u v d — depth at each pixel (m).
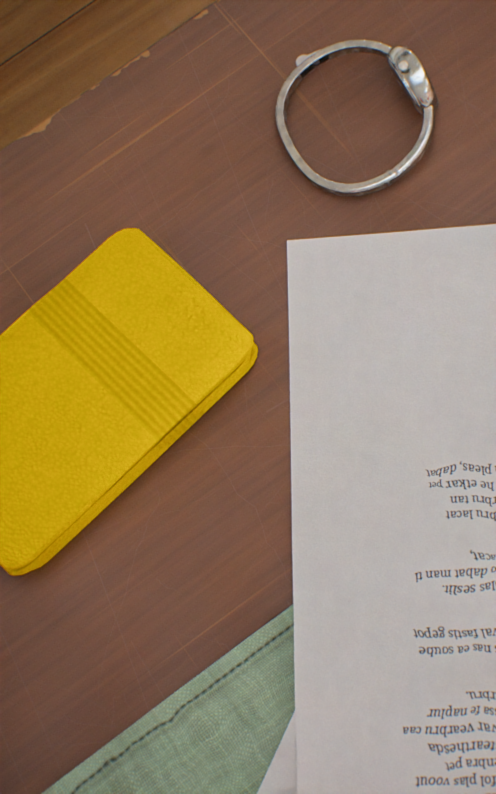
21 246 0.541
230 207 0.534
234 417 0.505
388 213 0.523
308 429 0.498
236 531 0.490
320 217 0.527
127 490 0.501
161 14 1.680
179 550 0.491
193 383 0.490
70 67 1.673
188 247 0.530
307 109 0.543
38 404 0.495
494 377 0.494
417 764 0.453
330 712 0.462
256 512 0.491
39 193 0.548
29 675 0.484
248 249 0.526
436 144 0.530
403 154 0.530
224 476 0.498
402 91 0.540
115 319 0.502
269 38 0.557
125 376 0.494
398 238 0.518
